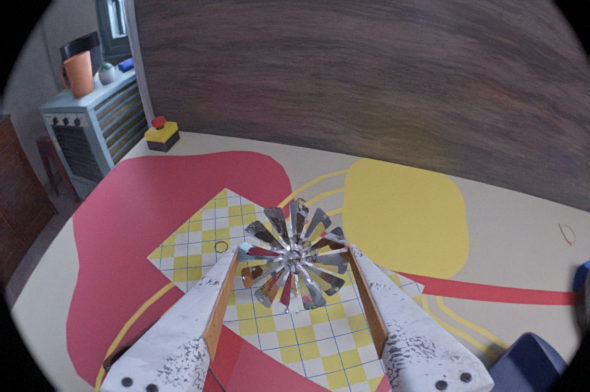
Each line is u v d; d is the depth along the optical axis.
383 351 0.096
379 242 0.488
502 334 0.337
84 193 1.291
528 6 0.308
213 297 0.118
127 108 1.084
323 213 0.173
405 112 0.562
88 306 0.354
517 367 0.280
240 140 0.712
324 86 0.571
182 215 0.522
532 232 0.495
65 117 0.895
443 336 0.088
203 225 0.501
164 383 0.065
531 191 0.581
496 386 0.269
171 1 0.485
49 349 0.271
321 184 0.596
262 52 0.546
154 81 0.650
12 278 1.039
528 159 0.528
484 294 0.398
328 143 0.667
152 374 0.068
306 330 0.367
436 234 0.500
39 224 1.314
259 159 0.654
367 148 0.649
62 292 0.360
